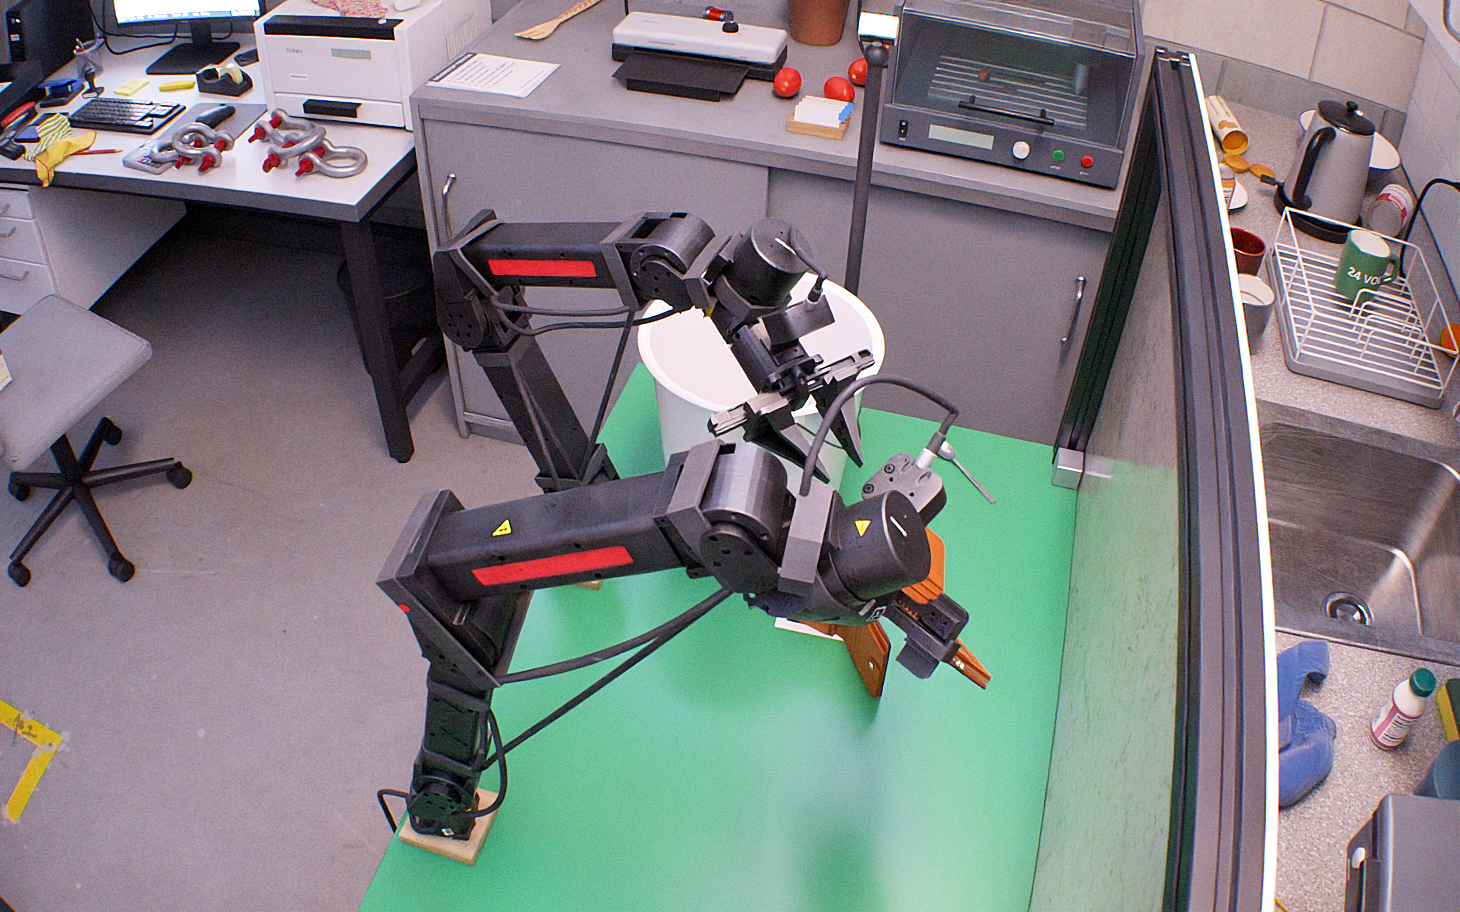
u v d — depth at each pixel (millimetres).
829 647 1310
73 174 2218
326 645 2227
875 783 1180
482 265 1096
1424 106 1930
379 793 1125
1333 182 1741
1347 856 767
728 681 1271
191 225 3319
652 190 2085
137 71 2608
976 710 1250
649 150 2027
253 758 2018
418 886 1067
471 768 965
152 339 2940
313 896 1820
